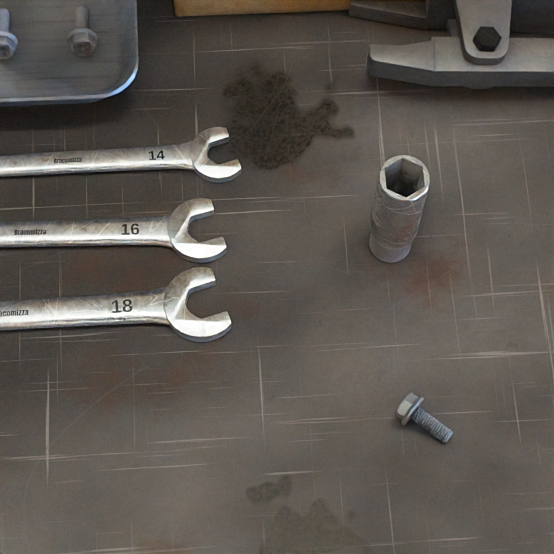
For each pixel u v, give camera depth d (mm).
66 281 849
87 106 891
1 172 867
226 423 820
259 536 797
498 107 897
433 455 816
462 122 893
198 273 844
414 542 798
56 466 809
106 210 866
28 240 851
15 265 852
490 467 814
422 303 849
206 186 873
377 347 839
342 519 802
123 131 885
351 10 911
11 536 794
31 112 889
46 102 874
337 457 814
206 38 910
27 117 887
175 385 828
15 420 818
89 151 874
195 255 849
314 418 822
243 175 877
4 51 883
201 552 793
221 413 822
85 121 887
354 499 806
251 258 857
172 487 806
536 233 867
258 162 880
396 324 844
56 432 816
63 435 816
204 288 848
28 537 794
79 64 892
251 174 877
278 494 806
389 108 895
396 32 915
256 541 796
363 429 821
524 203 874
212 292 849
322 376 832
